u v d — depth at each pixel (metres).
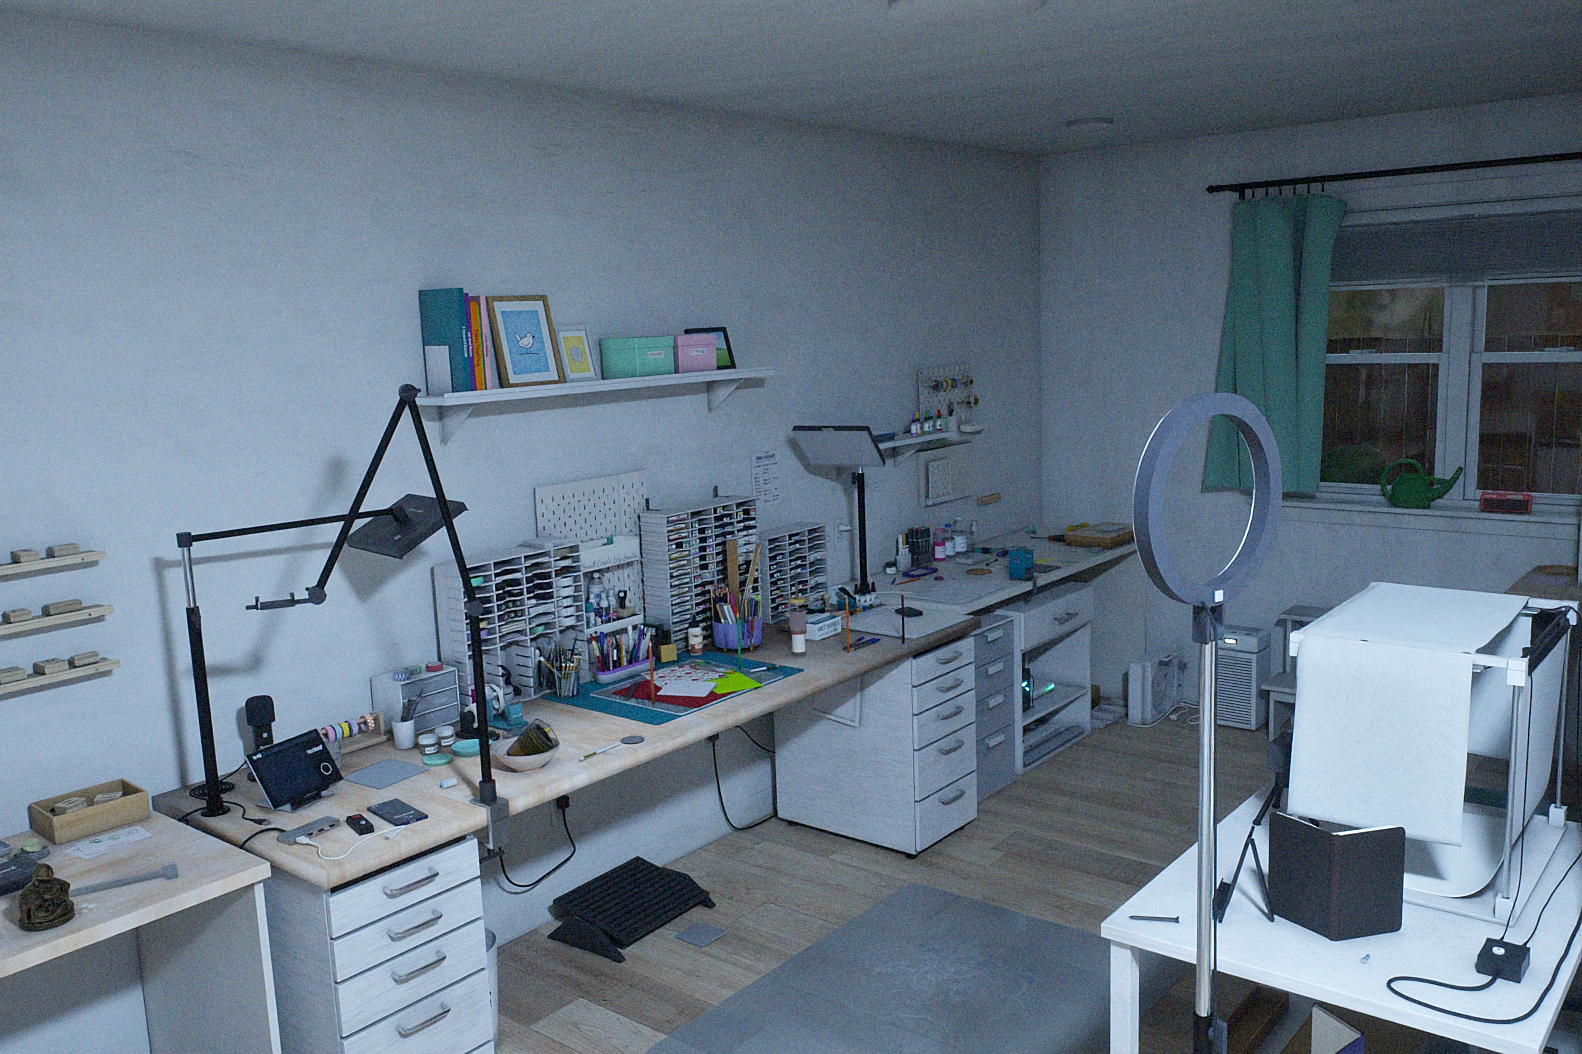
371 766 3.107
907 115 4.521
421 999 2.755
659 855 4.282
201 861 2.564
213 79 2.965
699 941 3.752
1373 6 3.076
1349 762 2.240
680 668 3.846
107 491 2.850
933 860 4.259
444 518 2.704
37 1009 2.814
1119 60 3.641
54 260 2.733
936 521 5.455
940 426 5.096
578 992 3.507
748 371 4.178
